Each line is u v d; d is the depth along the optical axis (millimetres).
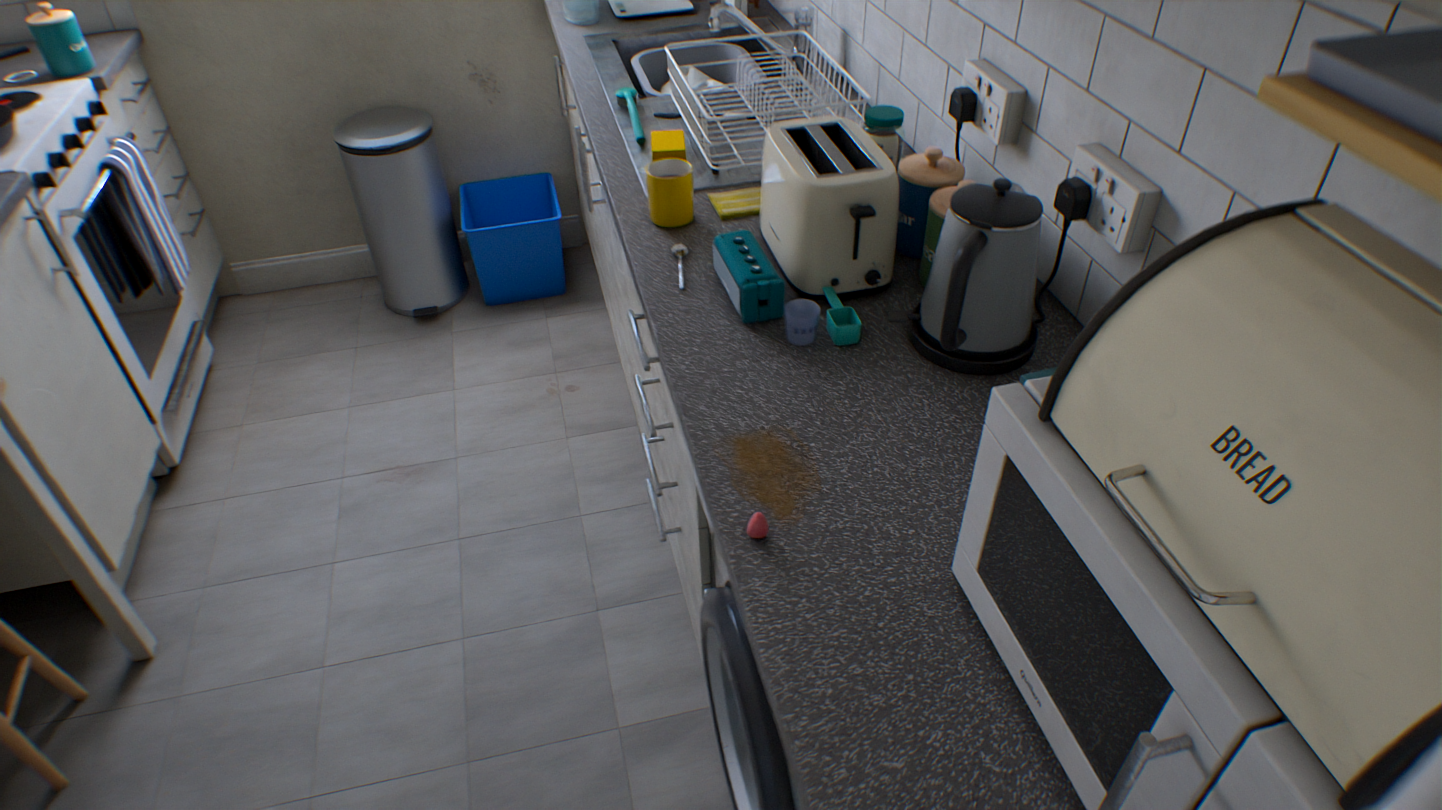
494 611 2074
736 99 1950
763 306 1334
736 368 1269
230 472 2448
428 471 2433
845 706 863
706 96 2027
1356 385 553
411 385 2720
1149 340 665
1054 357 1271
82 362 1996
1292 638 535
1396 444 520
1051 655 797
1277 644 544
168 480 2428
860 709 861
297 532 2274
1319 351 579
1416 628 476
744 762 1470
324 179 2962
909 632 926
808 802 798
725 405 1208
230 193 2915
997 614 873
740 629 1223
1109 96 1173
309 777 1773
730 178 1713
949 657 902
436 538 2249
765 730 1133
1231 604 558
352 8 2662
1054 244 1362
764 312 1340
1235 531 576
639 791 1739
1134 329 678
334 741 1831
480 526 2276
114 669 1971
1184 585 565
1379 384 546
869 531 1032
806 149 1442
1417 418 523
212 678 1950
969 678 883
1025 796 791
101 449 2014
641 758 1791
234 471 2450
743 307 1325
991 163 1503
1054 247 1363
